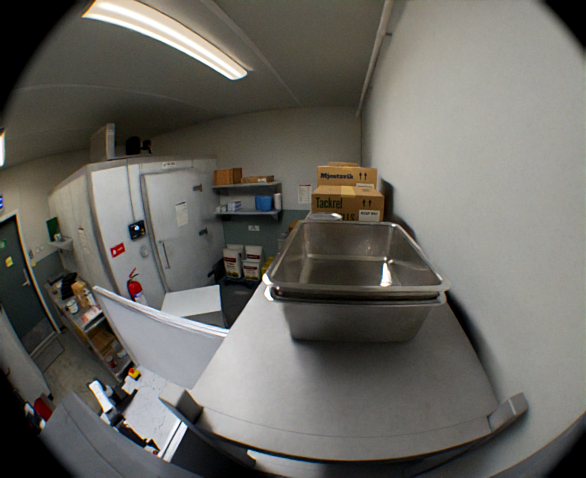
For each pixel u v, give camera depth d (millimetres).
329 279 459
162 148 3175
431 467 178
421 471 196
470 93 265
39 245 1202
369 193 724
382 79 1046
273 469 291
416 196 676
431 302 246
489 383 181
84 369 1154
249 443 152
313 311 282
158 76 1024
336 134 2752
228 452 215
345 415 192
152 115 1897
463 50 224
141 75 891
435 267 289
